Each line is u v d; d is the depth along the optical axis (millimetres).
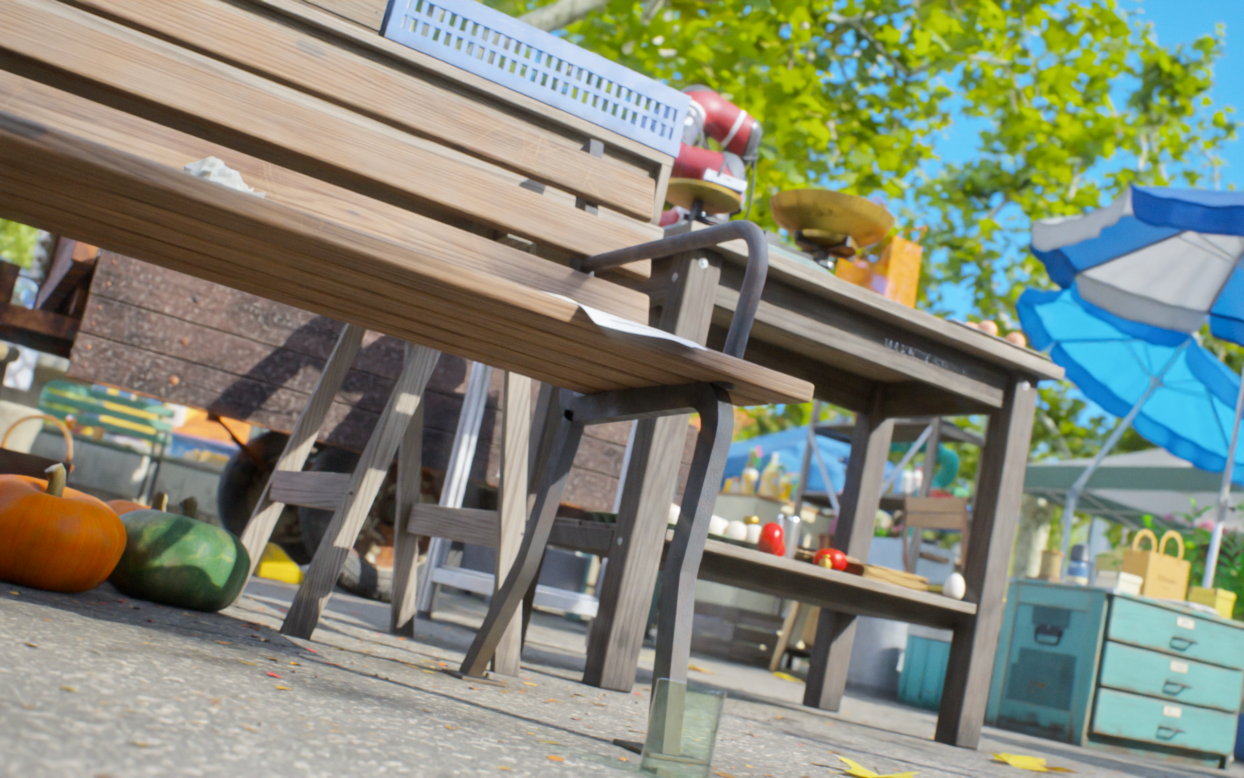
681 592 1397
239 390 3372
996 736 3423
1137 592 4325
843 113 9785
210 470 9064
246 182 1581
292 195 1611
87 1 1543
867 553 3067
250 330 3407
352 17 1882
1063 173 10160
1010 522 2681
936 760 2102
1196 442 7185
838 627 3011
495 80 1993
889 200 9599
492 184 1796
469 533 2200
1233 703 4114
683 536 1418
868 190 9539
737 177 2830
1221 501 4767
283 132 1636
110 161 1092
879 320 2555
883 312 2502
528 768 1058
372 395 3566
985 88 9991
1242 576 5917
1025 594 4113
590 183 1899
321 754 901
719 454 1422
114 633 1361
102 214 1261
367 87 1734
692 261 2306
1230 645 4117
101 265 3223
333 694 1272
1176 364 6906
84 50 1518
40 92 1468
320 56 1709
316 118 1671
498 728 1293
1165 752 3984
